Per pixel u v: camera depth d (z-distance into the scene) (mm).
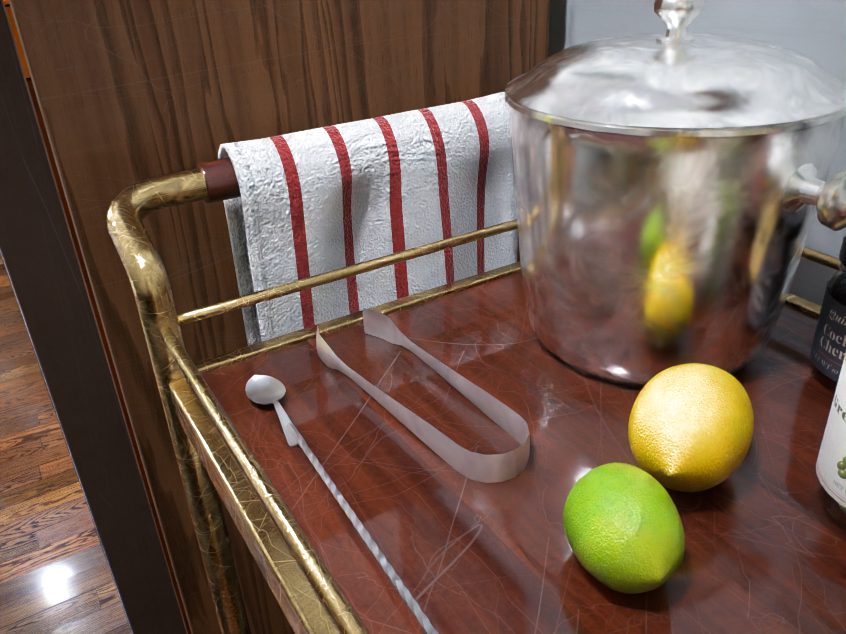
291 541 297
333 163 544
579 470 390
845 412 320
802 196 375
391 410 432
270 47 576
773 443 403
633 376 442
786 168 370
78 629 1308
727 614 308
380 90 640
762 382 453
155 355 467
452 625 309
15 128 702
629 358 434
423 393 459
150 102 546
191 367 414
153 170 566
